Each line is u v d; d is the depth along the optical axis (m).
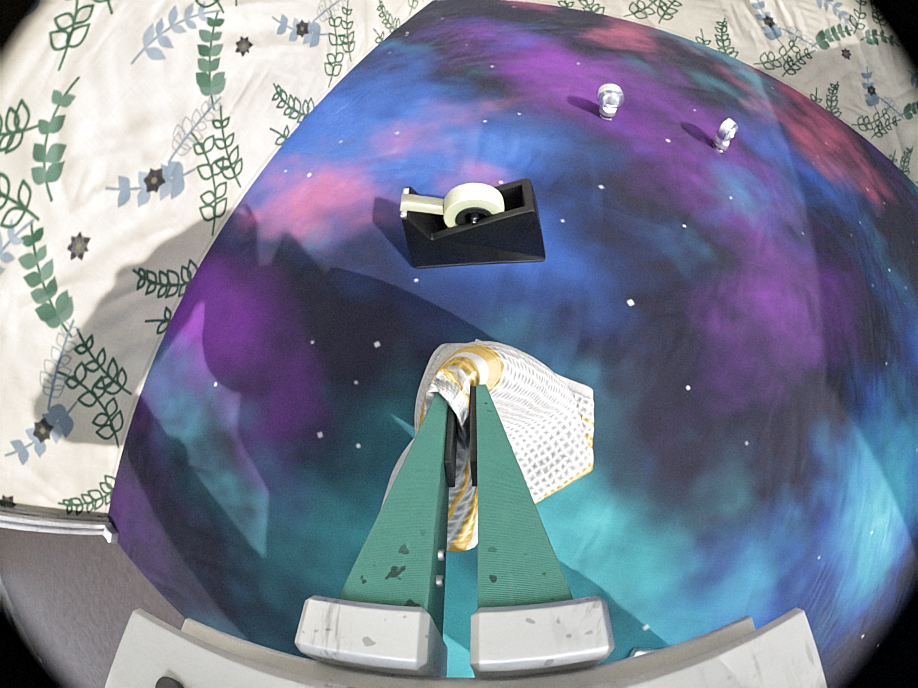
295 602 0.270
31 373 0.203
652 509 0.268
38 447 0.210
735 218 0.358
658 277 0.344
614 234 0.368
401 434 0.322
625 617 0.234
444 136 0.452
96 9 0.124
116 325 0.321
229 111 0.378
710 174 0.386
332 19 0.456
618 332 0.330
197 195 0.389
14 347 0.177
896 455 0.203
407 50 0.568
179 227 0.379
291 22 0.387
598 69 0.488
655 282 0.343
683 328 0.322
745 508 0.248
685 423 0.290
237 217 0.454
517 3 0.627
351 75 0.556
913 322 0.252
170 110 0.293
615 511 0.273
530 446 0.294
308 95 0.503
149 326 0.374
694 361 0.309
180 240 0.388
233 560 0.290
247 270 0.414
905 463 0.192
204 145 0.367
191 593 0.275
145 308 0.361
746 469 0.262
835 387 0.265
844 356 0.273
